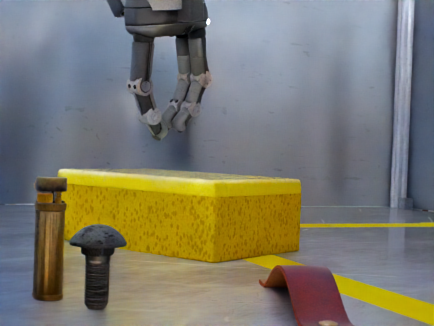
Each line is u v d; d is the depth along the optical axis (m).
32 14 1.138
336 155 1.341
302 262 0.664
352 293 0.528
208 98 1.252
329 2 1.321
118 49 1.189
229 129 1.264
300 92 1.301
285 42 1.288
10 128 1.124
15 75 1.126
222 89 1.260
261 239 0.688
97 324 0.412
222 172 1.263
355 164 1.362
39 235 0.465
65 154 1.150
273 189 0.699
